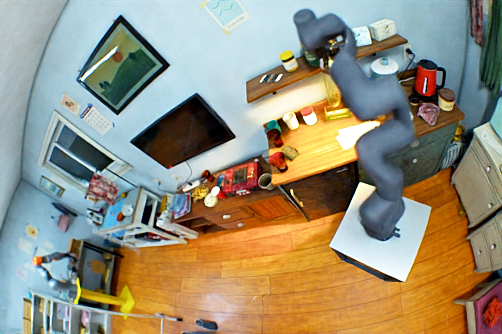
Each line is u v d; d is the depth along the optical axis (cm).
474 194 74.7
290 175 111.9
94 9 61.6
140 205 197.3
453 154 108.0
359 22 77.5
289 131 130.2
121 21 71.2
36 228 198.4
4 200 123.3
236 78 111.0
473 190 75.7
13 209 163.0
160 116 131.4
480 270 56.5
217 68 104.9
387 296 106.2
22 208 181.6
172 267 231.9
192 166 181.2
